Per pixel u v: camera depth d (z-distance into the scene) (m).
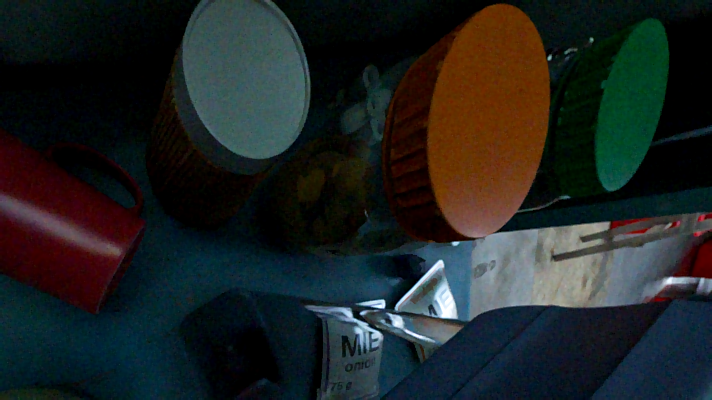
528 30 0.109
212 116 0.109
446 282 0.337
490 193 0.122
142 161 0.196
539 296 1.991
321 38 0.235
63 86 0.171
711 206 0.355
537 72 0.116
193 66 0.102
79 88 0.174
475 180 0.116
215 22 0.102
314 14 0.204
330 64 0.236
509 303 1.844
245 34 0.107
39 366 0.199
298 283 0.272
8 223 0.113
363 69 0.232
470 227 0.121
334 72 0.239
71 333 0.202
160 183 0.180
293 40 0.114
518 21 0.105
